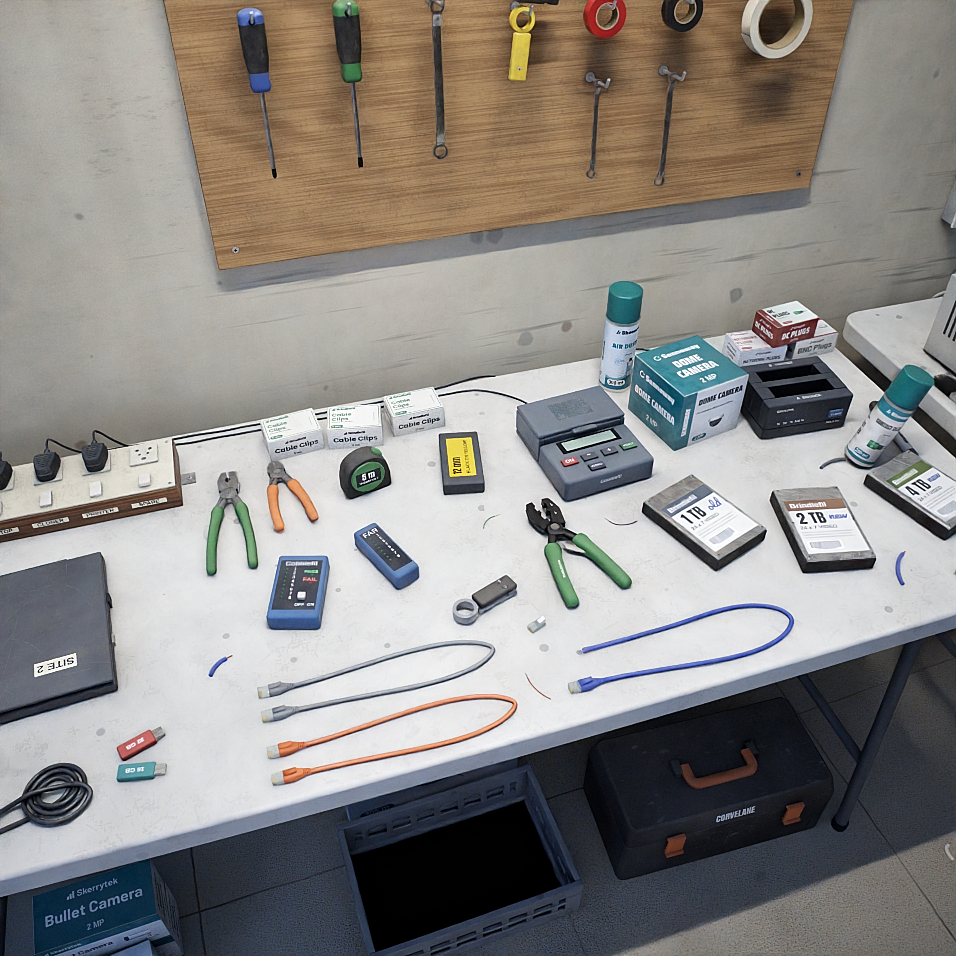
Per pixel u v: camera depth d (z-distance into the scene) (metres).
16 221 1.191
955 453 2.232
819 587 1.184
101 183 1.194
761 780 1.586
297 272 1.369
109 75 1.111
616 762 1.616
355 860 1.641
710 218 1.537
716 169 1.453
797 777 1.590
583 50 1.258
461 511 1.297
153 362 1.393
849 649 1.119
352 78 1.139
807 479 1.348
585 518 1.285
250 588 1.186
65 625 1.104
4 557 1.228
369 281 1.418
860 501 1.311
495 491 1.329
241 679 1.076
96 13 1.061
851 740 1.604
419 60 1.199
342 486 1.316
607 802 1.600
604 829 1.650
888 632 1.128
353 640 1.121
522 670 1.086
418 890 1.599
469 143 1.298
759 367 1.453
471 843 1.666
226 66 1.130
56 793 0.960
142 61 1.112
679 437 1.382
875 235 1.676
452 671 1.085
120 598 1.172
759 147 1.450
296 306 1.407
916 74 1.469
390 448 1.405
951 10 1.409
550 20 1.216
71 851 0.911
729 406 1.396
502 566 1.215
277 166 1.235
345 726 1.027
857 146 1.530
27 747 1.003
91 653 1.071
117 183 1.201
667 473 1.359
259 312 1.394
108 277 1.282
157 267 1.295
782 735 1.655
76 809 0.946
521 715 1.038
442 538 1.256
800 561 1.206
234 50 1.120
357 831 1.598
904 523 1.275
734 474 1.357
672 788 1.576
